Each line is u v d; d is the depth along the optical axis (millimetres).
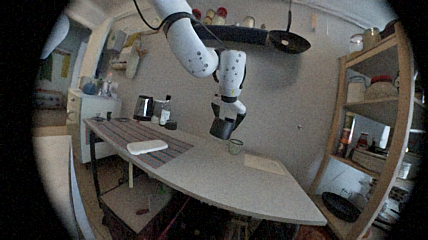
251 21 567
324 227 327
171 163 336
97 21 962
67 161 129
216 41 734
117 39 851
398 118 197
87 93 590
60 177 93
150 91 846
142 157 302
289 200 265
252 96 699
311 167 632
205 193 246
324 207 451
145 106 703
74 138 565
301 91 640
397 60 261
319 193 615
